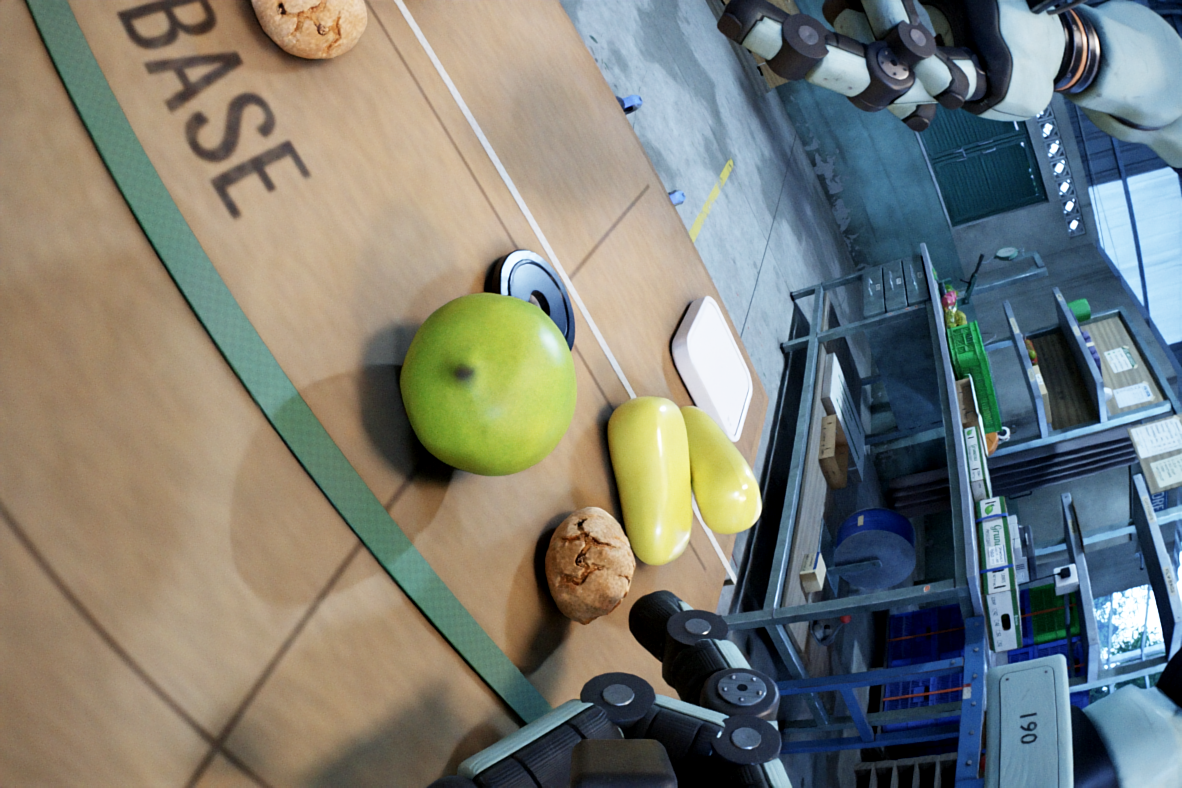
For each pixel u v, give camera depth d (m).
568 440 0.363
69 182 0.166
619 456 0.378
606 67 2.606
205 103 0.215
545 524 0.332
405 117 0.310
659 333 0.481
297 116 0.253
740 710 0.216
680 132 3.126
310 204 0.253
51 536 0.148
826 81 0.278
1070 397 3.040
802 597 2.359
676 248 0.545
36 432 0.150
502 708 0.278
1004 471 4.431
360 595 0.235
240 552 0.200
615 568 0.310
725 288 3.058
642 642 0.278
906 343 3.280
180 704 0.168
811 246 4.936
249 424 0.213
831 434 2.954
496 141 0.370
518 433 0.239
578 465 0.365
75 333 0.165
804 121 5.867
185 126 0.207
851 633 3.620
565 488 0.351
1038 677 0.504
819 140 5.927
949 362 2.598
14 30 0.144
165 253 0.193
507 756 0.181
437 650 0.258
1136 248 5.264
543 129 0.416
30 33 0.150
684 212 2.875
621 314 0.442
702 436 0.414
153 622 0.169
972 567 1.784
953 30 0.298
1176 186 4.754
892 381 3.431
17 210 0.150
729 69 4.427
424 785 0.234
